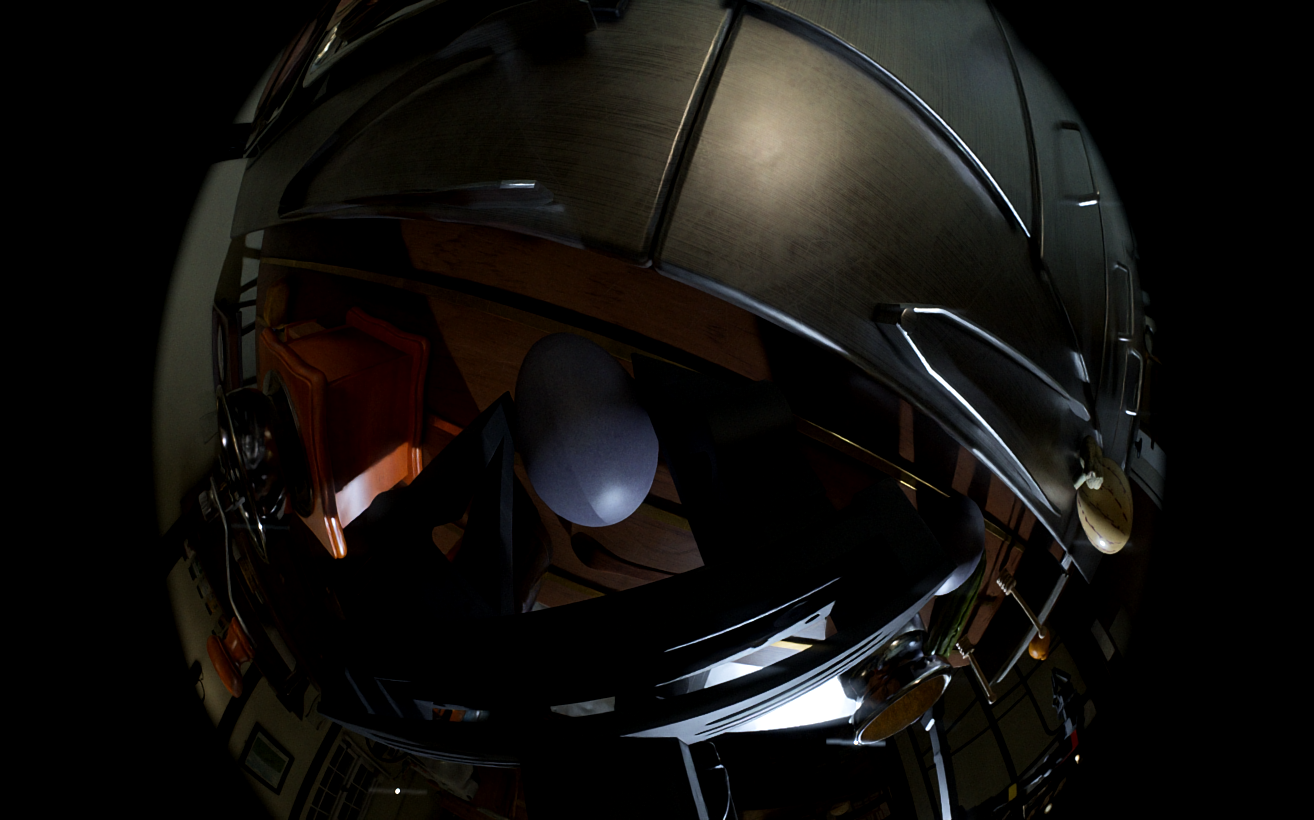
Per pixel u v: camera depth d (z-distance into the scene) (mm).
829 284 91
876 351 97
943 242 79
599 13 58
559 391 105
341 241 153
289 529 535
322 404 95
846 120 70
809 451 189
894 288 89
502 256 163
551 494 117
